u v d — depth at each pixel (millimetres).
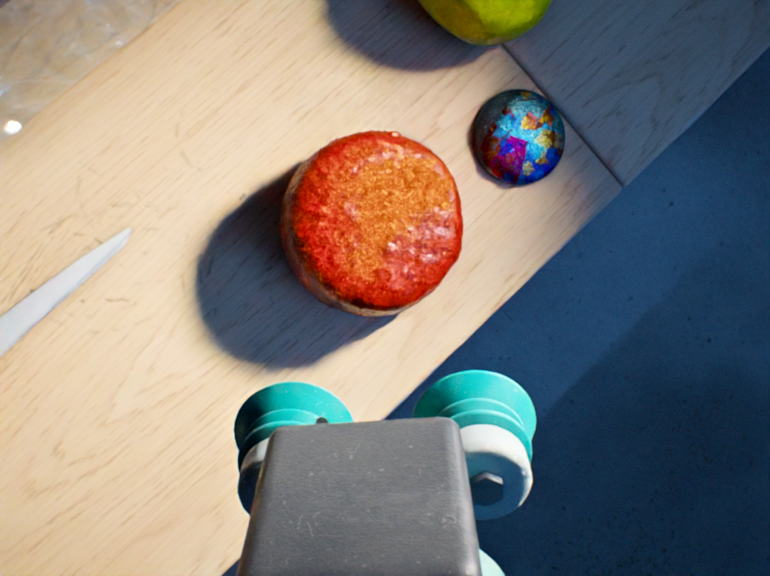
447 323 416
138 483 392
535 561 1348
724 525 1405
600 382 1363
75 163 385
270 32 400
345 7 406
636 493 1376
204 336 396
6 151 380
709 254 1393
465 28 371
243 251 399
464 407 185
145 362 392
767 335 1413
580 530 1361
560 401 1352
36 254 383
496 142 409
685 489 1391
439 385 191
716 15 439
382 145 348
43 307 377
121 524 391
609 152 430
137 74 390
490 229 420
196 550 397
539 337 1345
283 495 106
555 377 1350
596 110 428
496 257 420
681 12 436
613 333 1366
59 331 385
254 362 401
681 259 1384
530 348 1342
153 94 391
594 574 1366
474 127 414
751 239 1406
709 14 438
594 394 1362
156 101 391
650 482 1380
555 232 425
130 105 389
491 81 419
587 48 427
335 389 407
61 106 384
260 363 401
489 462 171
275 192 401
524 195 422
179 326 394
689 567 1395
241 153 398
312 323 405
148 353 392
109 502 390
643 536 1380
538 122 411
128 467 391
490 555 1335
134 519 392
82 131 386
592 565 1365
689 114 437
